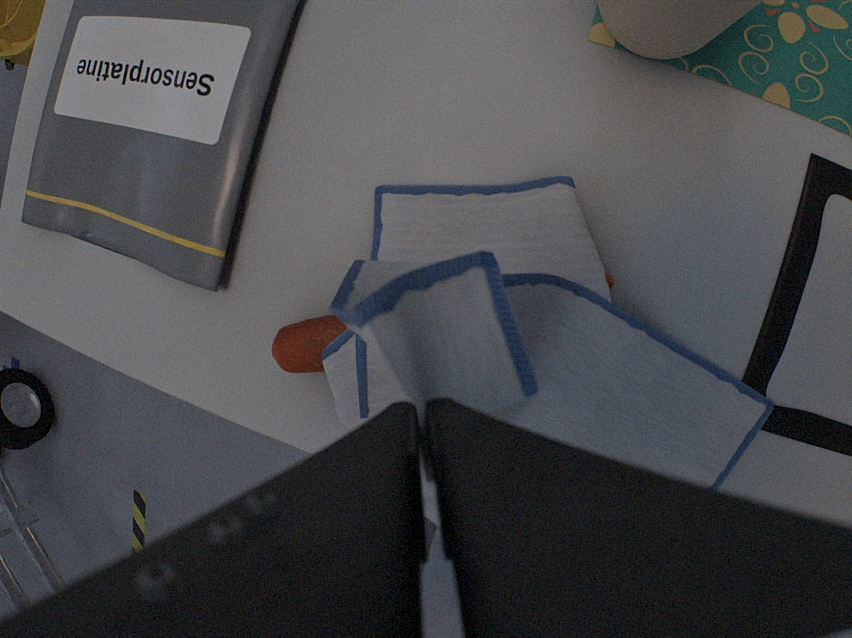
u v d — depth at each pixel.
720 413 0.235
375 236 0.251
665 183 0.228
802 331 0.225
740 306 0.229
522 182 0.236
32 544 1.203
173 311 0.279
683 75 0.219
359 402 0.247
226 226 0.255
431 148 0.244
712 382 0.234
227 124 0.246
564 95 0.230
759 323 0.228
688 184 0.226
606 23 0.212
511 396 0.109
